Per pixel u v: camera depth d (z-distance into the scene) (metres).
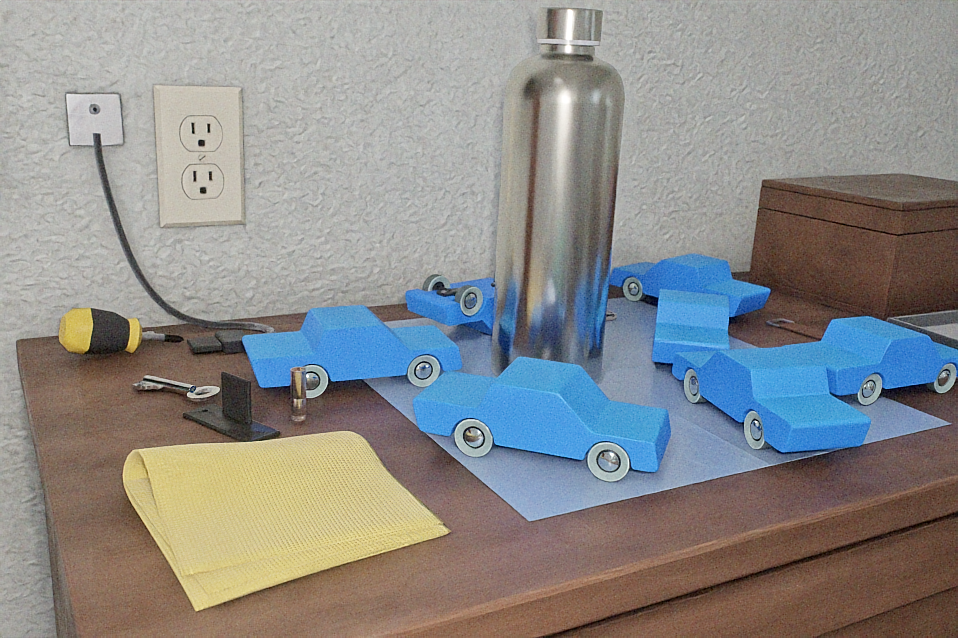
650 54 0.958
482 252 0.924
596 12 0.619
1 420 0.748
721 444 0.590
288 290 0.836
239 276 0.811
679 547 0.464
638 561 0.449
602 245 0.649
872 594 0.571
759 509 0.508
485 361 0.728
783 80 1.055
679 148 1.009
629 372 0.719
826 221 0.944
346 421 0.601
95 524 0.460
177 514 0.456
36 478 0.773
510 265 0.654
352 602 0.405
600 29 0.628
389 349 0.646
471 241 0.914
